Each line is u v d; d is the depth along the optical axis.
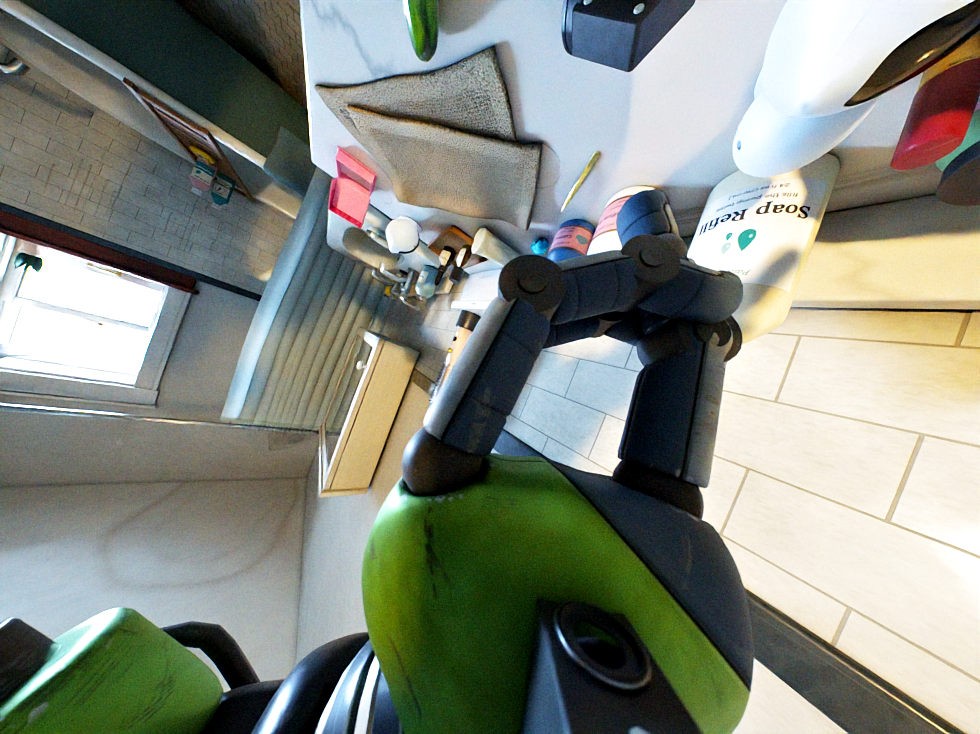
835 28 0.081
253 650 0.982
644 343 0.076
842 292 0.184
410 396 0.863
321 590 1.001
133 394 1.358
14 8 0.624
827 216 0.202
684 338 0.061
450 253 0.578
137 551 1.142
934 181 0.158
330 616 0.847
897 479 0.156
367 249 1.075
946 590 0.133
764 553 0.190
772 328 0.174
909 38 0.075
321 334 1.245
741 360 0.236
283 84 1.166
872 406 0.171
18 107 0.953
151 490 1.458
